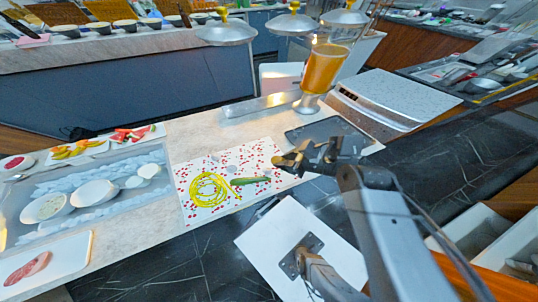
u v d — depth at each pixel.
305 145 0.250
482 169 1.543
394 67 2.539
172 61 1.425
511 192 1.231
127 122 1.882
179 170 0.623
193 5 2.228
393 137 0.864
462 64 1.244
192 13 1.353
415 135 1.842
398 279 0.109
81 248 0.452
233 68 1.755
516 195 1.171
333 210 1.293
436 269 0.114
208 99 2.054
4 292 0.393
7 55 0.981
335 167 0.246
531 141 1.779
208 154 0.675
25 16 1.725
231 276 1.025
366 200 0.155
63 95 1.335
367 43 1.804
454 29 1.834
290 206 0.521
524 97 1.976
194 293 0.973
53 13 1.067
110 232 0.482
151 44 1.225
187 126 0.788
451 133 1.863
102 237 0.473
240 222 1.235
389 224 0.138
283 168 0.375
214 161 0.650
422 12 3.089
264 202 1.337
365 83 0.934
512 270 0.766
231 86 1.998
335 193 1.387
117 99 1.559
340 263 0.423
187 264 1.065
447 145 1.743
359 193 0.163
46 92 1.266
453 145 1.743
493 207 1.178
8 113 1.299
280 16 0.374
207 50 1.456
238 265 1.061
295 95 0.934
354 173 0.181
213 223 1.231
